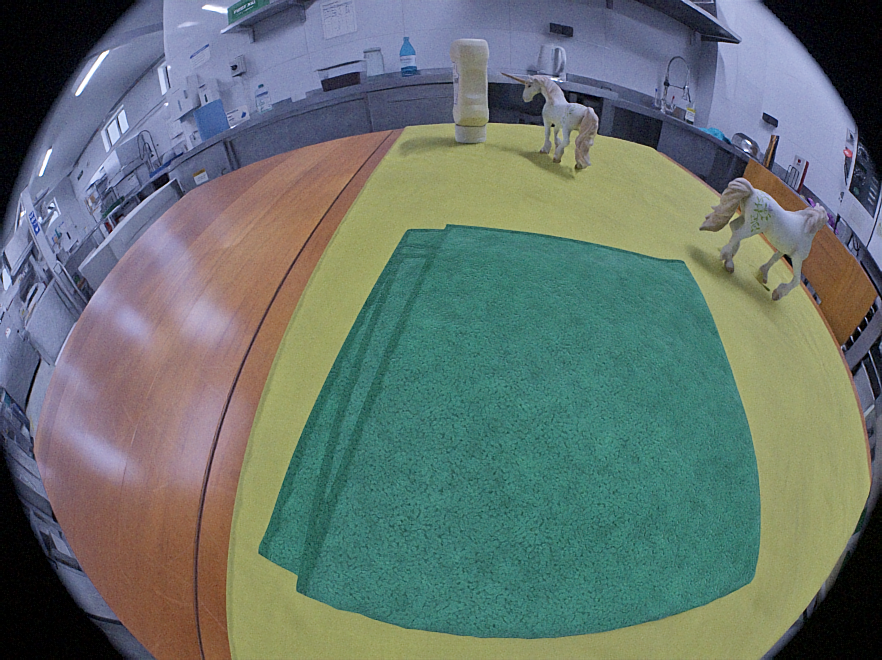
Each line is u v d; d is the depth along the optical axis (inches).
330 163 12.29
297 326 5.12
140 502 2.55
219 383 4.37
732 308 4.90
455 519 2.76
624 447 3.08
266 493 3.15
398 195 8.49
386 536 2.65
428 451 3.28
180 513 2.69
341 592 2.15
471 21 35.46
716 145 33.06
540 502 2.81
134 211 30.44
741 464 2.41
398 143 13.31
